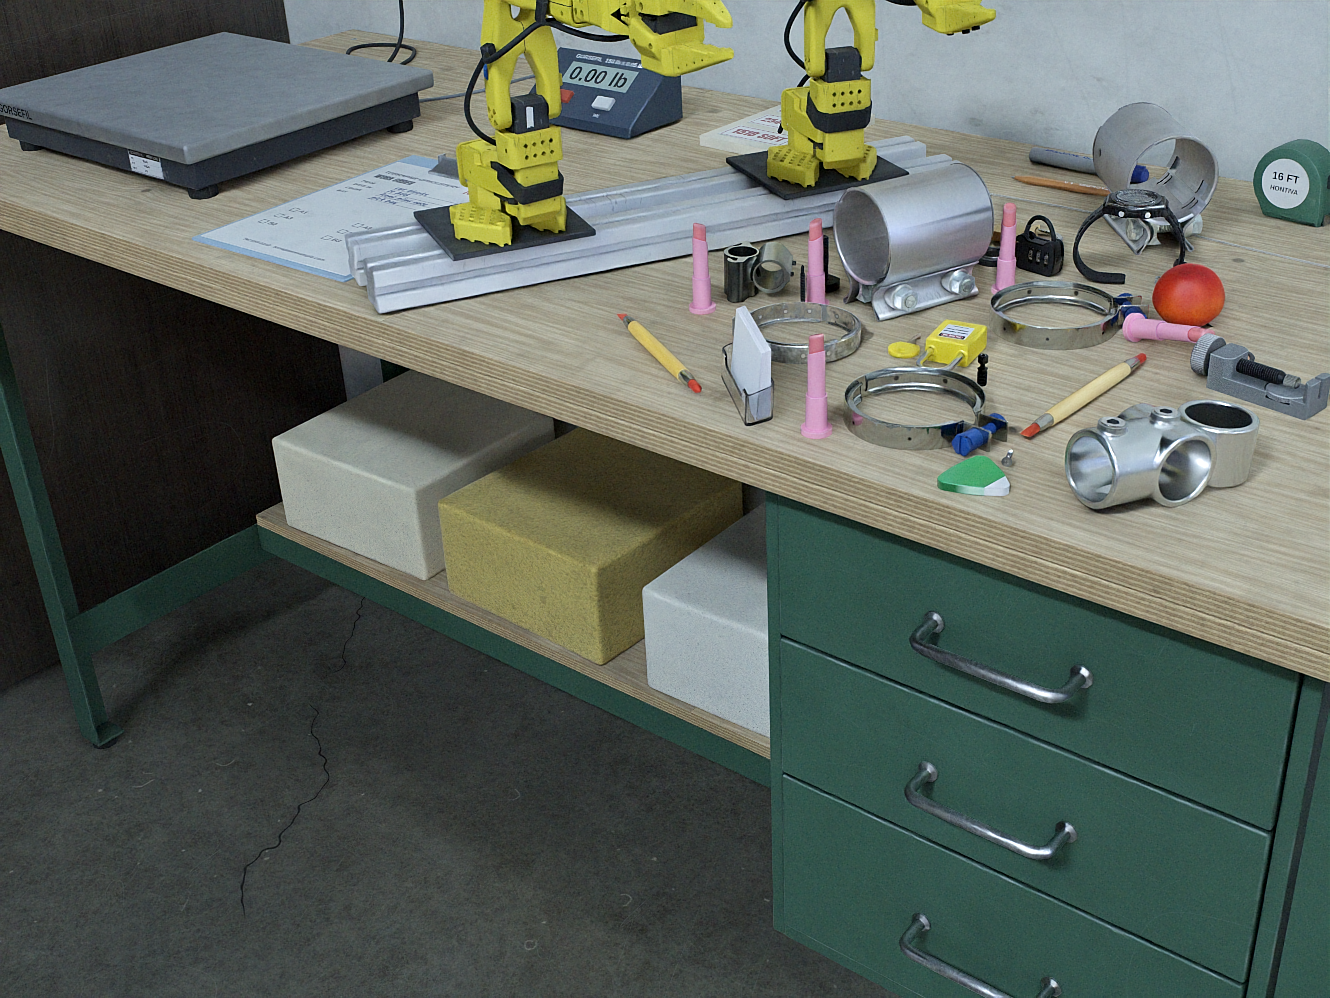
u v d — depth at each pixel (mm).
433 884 2104
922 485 1127
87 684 2374
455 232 1466
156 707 2476
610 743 2347
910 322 1378
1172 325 1280
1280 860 1095
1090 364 1288
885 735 1286
